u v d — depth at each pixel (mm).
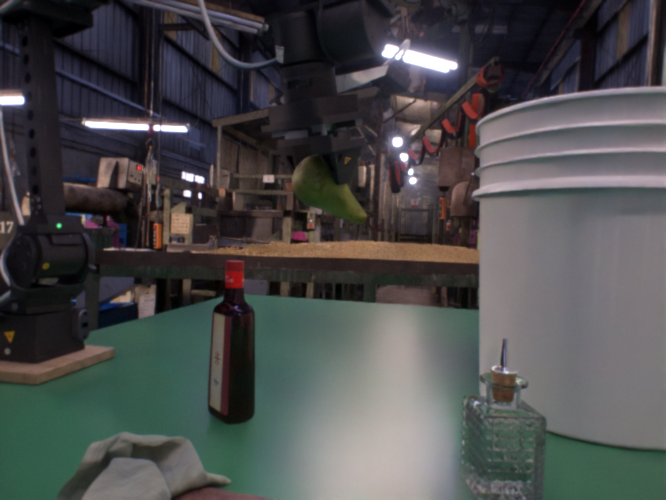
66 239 702
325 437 511
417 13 6103
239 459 454
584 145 515
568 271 528
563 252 530
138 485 335
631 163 498
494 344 610
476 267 2033
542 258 545
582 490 425
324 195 511
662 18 1370
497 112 590
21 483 401
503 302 592
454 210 3827
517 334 573
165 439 382
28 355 685
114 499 327
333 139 461
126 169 5463
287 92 499
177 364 766
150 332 995
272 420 551
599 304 514
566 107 524
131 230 7382
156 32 11673
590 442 526
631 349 508
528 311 560
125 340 916
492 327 614
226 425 532
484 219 637
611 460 487
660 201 496
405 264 2001
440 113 5458
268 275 1944
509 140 579
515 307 574
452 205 3856
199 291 5413
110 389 637
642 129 494
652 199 496
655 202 496
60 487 397
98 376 690
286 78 494
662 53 1370
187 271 1916
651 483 444
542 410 551
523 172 561
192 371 731
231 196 6406
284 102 513
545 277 544
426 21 5999
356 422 555
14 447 465
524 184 550
